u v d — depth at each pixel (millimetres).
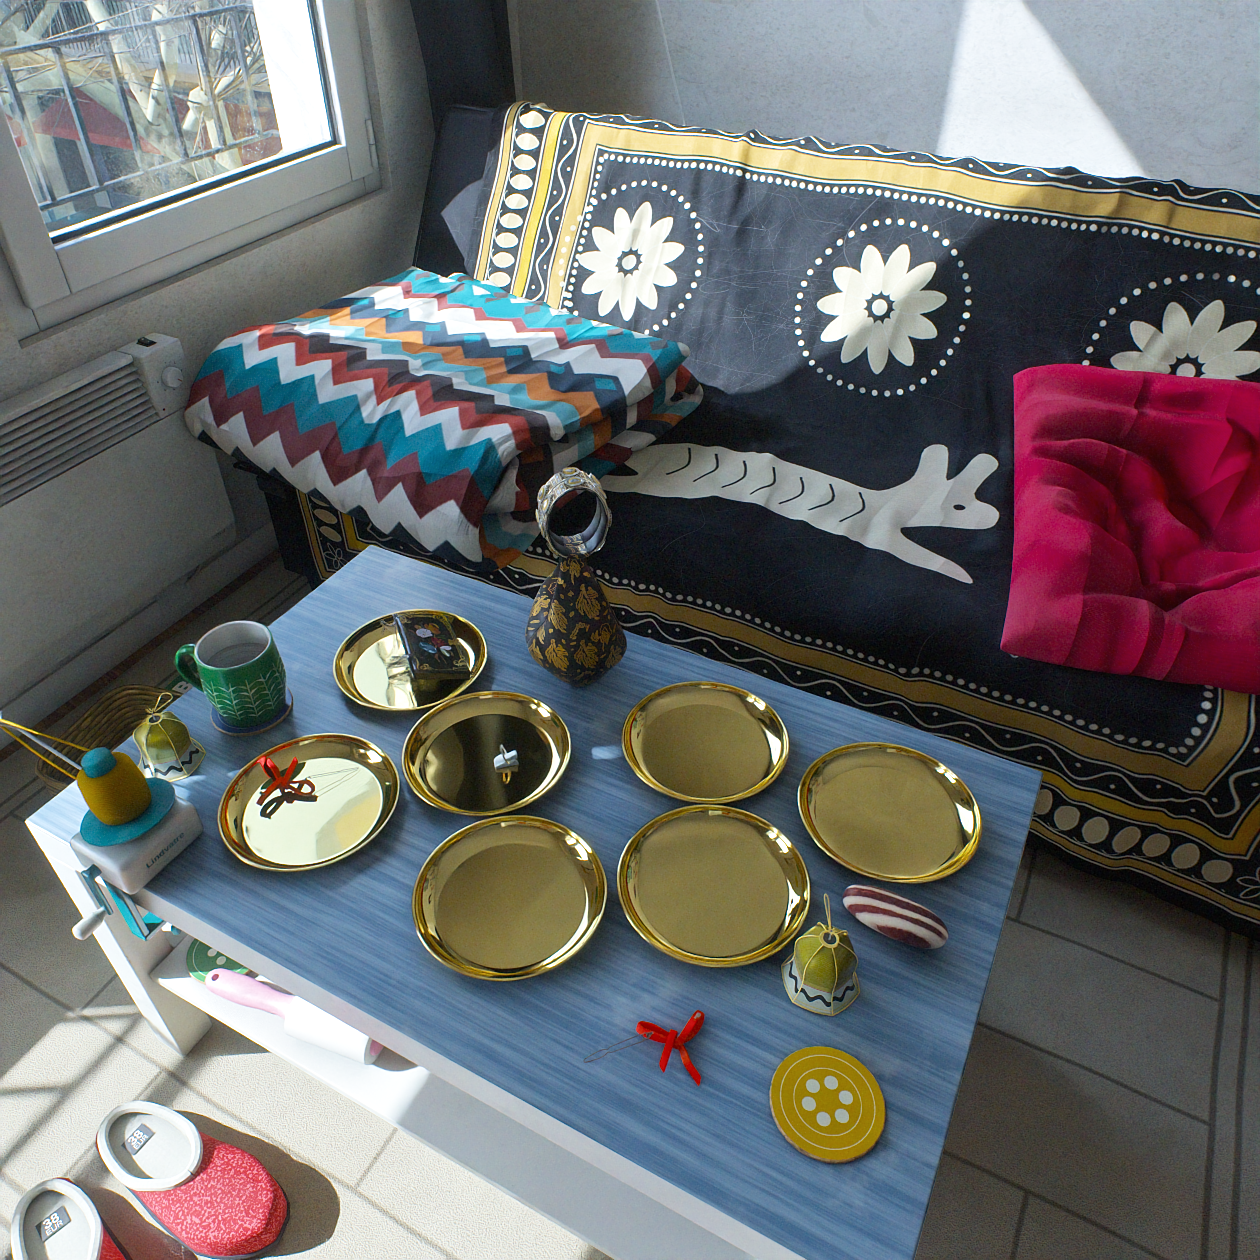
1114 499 1408
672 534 1470
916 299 1713
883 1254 694
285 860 956
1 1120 1209
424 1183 1151
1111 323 1597
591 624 1060
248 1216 1075
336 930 897
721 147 1826
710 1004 840
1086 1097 1222
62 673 1756
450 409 1492
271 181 1855
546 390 1576
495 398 1537
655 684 1146
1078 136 1949
